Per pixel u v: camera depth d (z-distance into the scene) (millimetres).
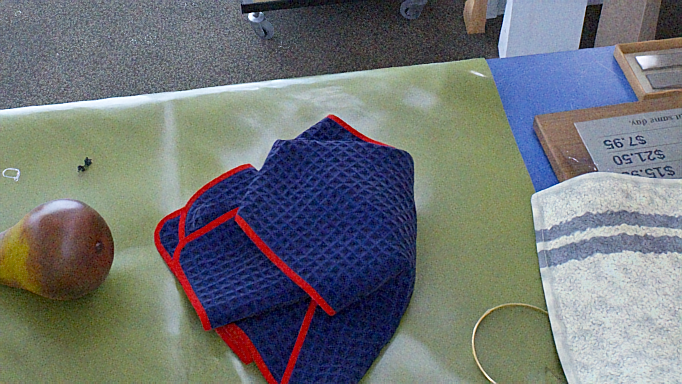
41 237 630
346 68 2135
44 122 793
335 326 632
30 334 648
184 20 2295
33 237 633
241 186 725
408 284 638
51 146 776
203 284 654
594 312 619
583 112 754
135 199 729
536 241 676
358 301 643
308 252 654
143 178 745
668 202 672
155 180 743
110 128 784
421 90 796
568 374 591
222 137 771
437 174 733
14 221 720
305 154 715
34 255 628
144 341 638
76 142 778
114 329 647
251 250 673
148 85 2130
